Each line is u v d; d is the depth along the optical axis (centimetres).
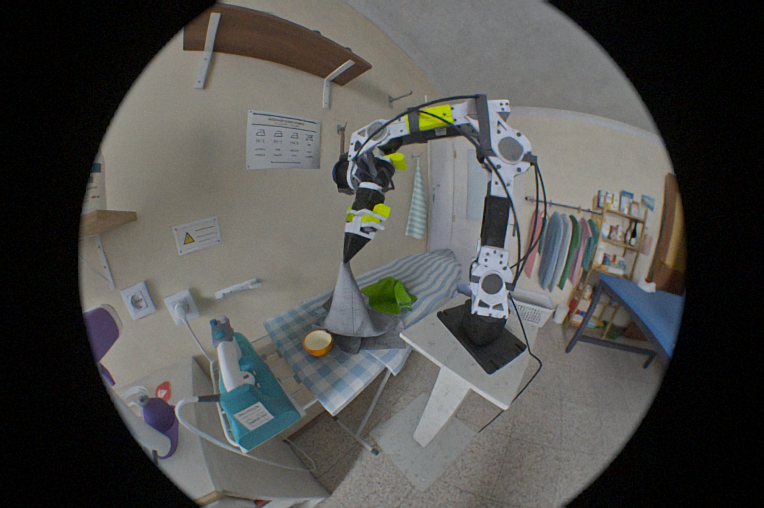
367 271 78.3
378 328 38.3
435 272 76.6
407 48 63.6
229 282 36.9
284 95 33.8
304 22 21.9
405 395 94.4
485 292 27.1
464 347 30.3
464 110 19.2
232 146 29.0
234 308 38.7
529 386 78.5
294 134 41.8
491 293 26.6
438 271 77.6
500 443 49.5
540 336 121.5
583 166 87.6
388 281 57.2
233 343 19.4
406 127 24.9
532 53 35.9
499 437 53.2
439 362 27.8
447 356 28.9
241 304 40.5
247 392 12.0
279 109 34.9
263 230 43.3
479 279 27.7
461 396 34.3
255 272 43.4
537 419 53.4
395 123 25.4
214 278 33.1
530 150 17.3
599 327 88.5
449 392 37.8
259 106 29.9
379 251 90.8
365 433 68.7
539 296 152.3
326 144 52.4
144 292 15.7
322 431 67.2
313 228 57.6
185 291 25.6
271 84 29.0
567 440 29.5
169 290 22.2
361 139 28.6
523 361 23.5
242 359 22.0
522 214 153.5
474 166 161.3
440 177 205.0
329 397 24.1
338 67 35.5
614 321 83.5
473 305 29.6
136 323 13.1
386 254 96.4
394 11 33.4
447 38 50.4
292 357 32.0
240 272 39.5
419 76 85.3
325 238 62.7
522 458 35.4
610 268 77.1
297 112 39.7
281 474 22.7
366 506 27.9
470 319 31.4
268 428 13.5
